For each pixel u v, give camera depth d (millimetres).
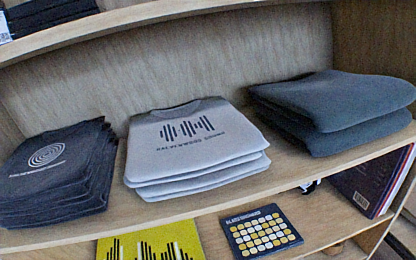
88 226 340
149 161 360
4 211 295
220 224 704
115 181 445
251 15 543
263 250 582
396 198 583
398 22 403
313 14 576
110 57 514
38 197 320
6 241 314
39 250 421
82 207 336
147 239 657
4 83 466
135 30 497
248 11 535
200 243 626
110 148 508
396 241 721
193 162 350
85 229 334
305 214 680
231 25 545
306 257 846
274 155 442
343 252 826
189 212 346
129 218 349
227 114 480
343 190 711
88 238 327
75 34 188
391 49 453
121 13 190
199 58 571
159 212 354
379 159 541
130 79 554
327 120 347
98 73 525
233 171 370
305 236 607
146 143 421
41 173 353
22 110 513
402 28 401
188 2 200
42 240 316
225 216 732
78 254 557
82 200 332
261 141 361
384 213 605
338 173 723
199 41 548
